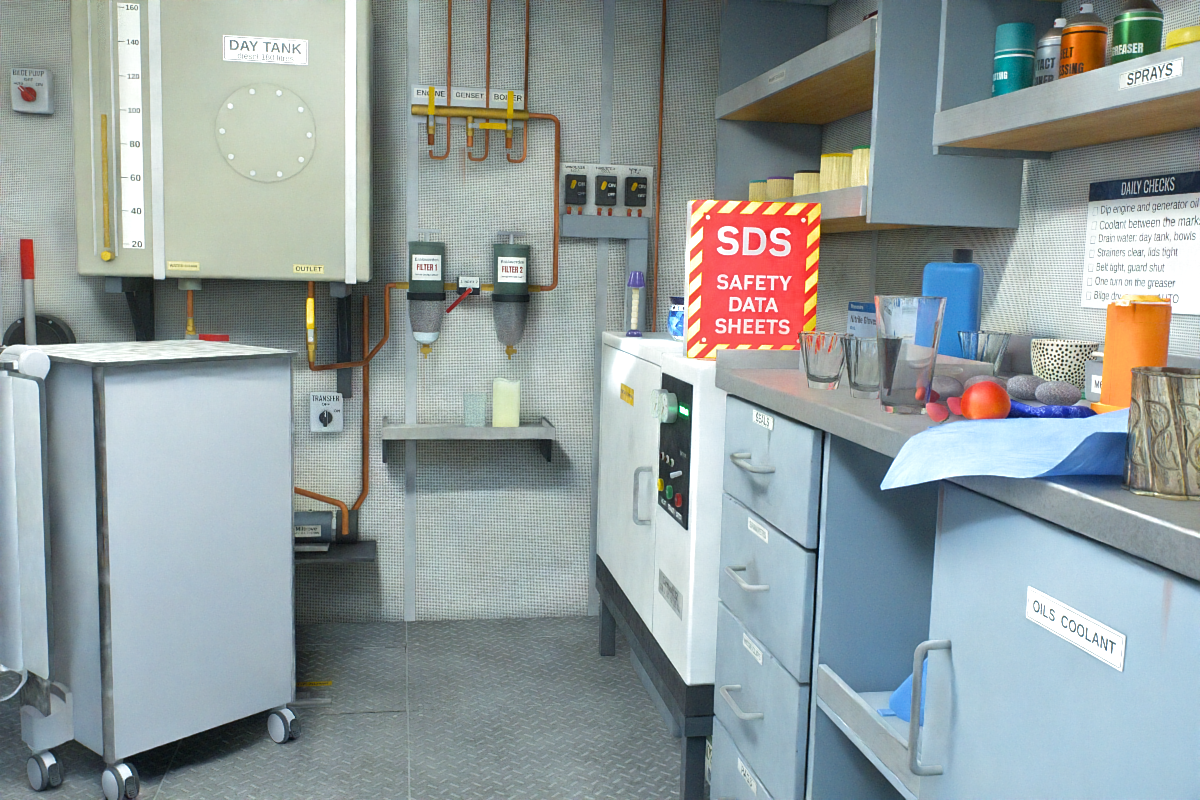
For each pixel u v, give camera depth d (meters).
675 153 3.304
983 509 1.105
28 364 2.109
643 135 3.281
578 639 3.208
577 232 3.240
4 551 2.122
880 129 2.026
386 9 3.107
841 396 1.598
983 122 1.780
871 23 2.019
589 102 3.240
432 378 3.256
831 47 2.202
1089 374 1.603
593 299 3.314
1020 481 1.017
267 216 2.756
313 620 3.279
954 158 2.059
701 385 2.055
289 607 2.448
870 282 2.756
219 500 2.287
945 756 1.179
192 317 3.114
